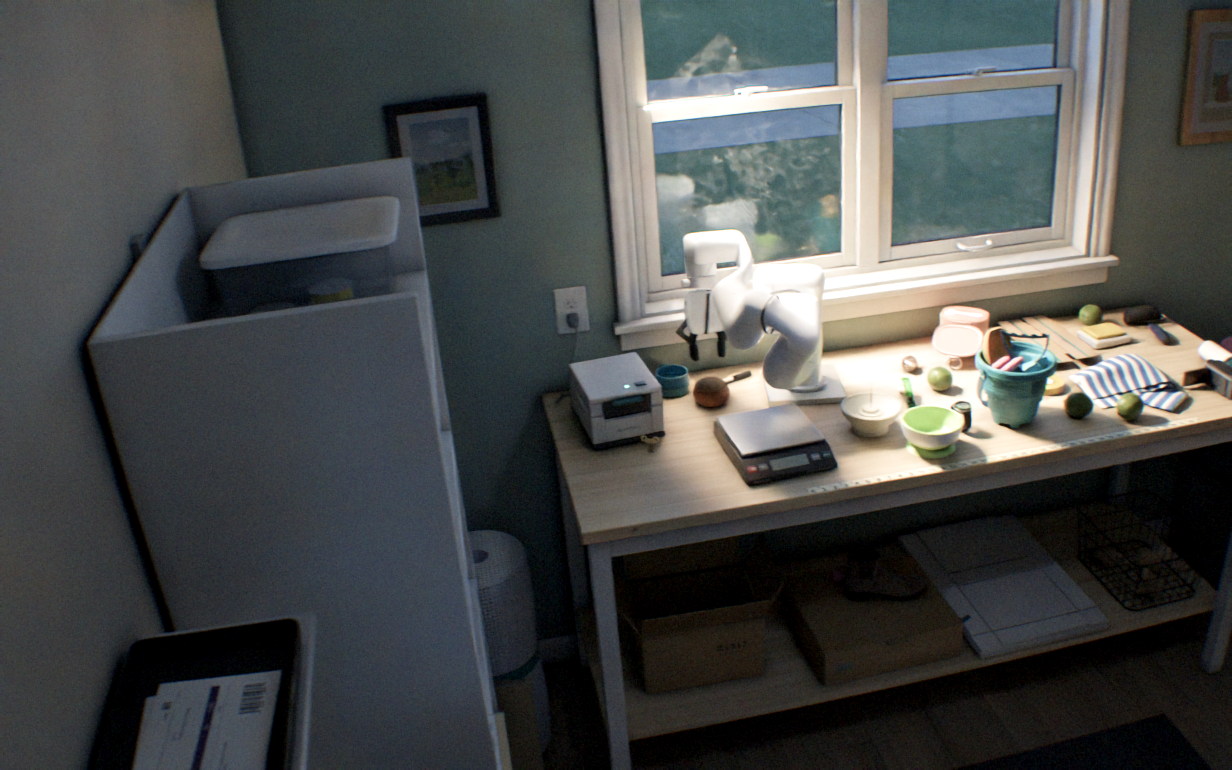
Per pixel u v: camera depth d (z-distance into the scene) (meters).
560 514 3.092
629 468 2.548
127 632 1.251
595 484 2.495
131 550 1.319
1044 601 2.970
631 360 2.749
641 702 2.789
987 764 2.769
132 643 1.262
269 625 1.237
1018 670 3.087
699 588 2.977
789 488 2.422
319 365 1.289
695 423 2.720
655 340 2.914
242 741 1.095
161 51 1.813
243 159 2.516
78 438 1.191
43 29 1.218
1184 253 3.141
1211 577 3.330
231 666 1.216
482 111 2.578
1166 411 2.595
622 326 2.854
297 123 2.524
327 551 1.393
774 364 2.481
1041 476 2.552
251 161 2.538
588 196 2.733
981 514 3.386
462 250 2.728
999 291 3.054
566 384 2.802
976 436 2.562
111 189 1.441
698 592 2.982
